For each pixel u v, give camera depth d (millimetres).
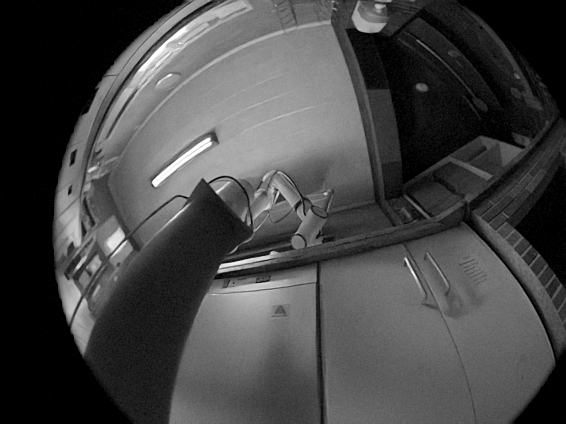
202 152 1585
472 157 1219
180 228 223
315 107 1469
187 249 213
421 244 510
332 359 302
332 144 1720
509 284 252
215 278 674
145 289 122
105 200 1295
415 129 1490
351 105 1456
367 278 469
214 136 1471
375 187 1926
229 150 1670
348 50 900
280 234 1820
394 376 232
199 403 190
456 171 1356
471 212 489
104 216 1289
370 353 293
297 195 694
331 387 246
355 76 1132
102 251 2514
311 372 281
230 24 424
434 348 247
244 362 316
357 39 739
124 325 70
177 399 176
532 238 412
